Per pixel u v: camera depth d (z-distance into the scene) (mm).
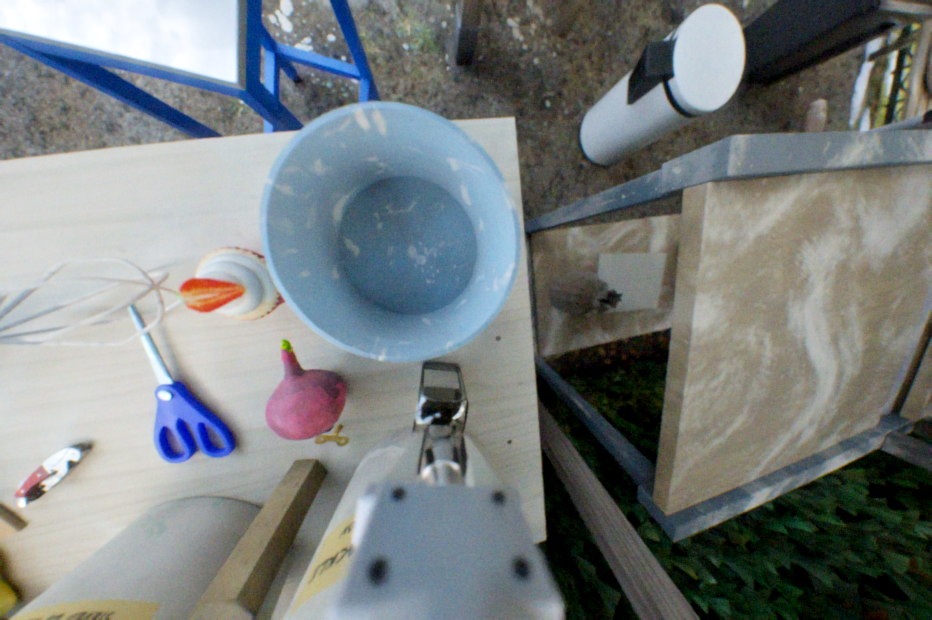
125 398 230
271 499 231
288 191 154
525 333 298
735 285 276
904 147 256
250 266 186
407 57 806
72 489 240
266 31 598
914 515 443
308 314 167
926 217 322
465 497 92
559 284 821
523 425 332
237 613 163
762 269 279
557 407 956
